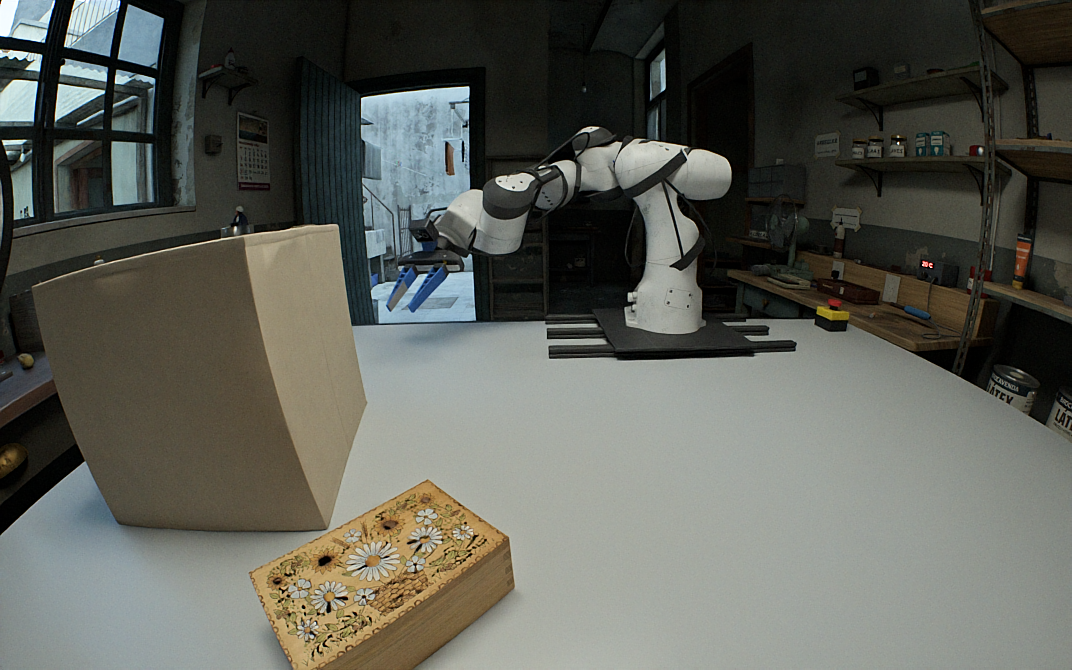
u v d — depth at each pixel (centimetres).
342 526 23.7
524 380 63.0
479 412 52.7
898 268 123.6
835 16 128.4
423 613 18.9
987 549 20.6
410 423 49.3
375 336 85.0
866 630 18.4
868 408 50.2
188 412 23.1
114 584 16.1
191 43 93.7
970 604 16.4
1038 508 21.7
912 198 117.2
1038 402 65.2
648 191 70.2
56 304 15.7
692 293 77.9
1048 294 61.2
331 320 41.3
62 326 16.4
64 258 56.9
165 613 16.4
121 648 11.4
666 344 71.9
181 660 13.5
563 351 71.8
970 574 19.1
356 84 247.7
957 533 23.9
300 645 14.3
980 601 16.1
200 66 101.0
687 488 37.2
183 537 24.4
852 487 34.1
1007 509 23.9
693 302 78.7
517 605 24.6
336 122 221.6
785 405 53.1
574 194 96.8
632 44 439.0
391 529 24.1
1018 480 27.1
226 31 108.6
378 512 25.6
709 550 29.1
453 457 42.5
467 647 20.9
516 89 265.9
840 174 159.2
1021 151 48.6
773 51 188.2
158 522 24.1
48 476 46.3
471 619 22.7
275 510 27.9
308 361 32.8
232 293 22.1
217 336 22.5
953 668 12.4
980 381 90.8
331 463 34.9
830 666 16.7
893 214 129.6
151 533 23.2
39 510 17.4
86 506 22.2
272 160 176.1
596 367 68.2
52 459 29.5
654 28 376.9
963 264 96.6
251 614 19.6
